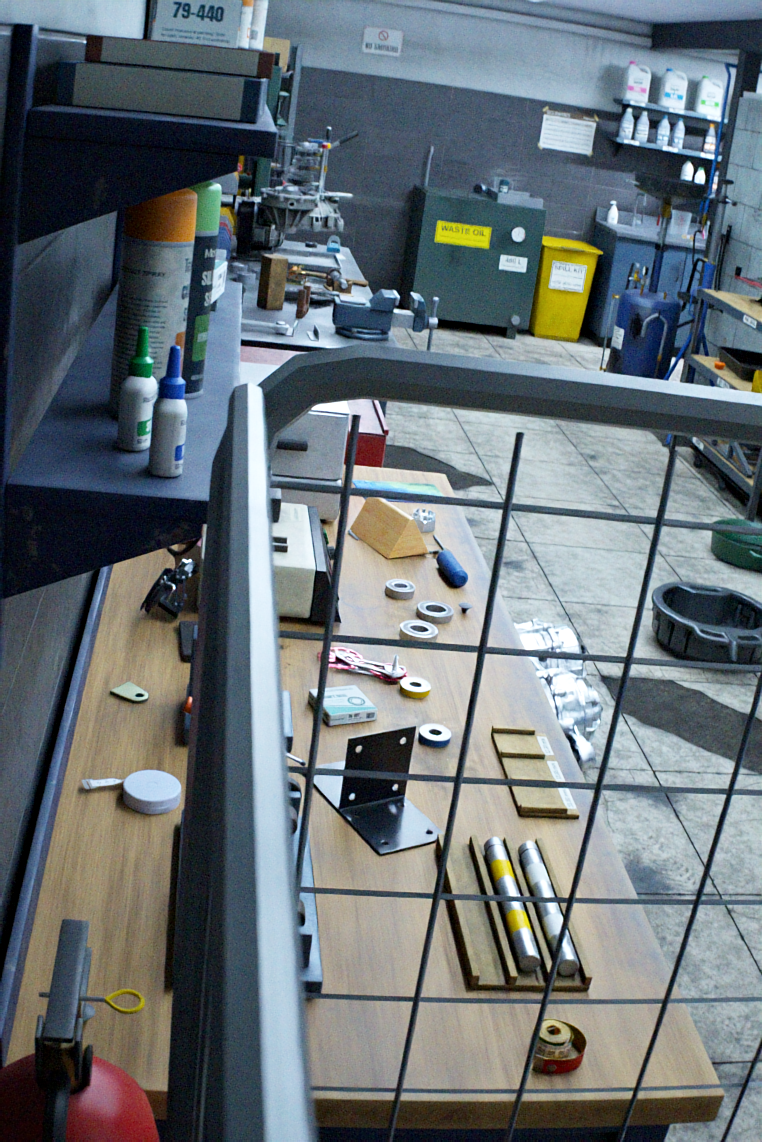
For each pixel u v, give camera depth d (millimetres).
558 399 563
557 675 3519
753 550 5262
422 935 1340
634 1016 1251
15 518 968
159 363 1126
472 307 9216
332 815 1538
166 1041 1132
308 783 635
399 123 9372
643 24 9263
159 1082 1080
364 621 2086
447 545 2470
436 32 9148
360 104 9289
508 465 6263
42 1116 847
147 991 1193
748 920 2953
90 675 1780
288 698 1745
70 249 1313
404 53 9185
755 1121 2305
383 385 553
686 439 7306
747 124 7444
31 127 856
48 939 1240
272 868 227
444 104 9351
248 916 212
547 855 1480
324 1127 1153
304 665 1907
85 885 1334
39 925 1258
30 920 1228
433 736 1732
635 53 9343
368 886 1411
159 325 1112
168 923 1297
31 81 852
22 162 864
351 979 1256
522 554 5117
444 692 1887
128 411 1047
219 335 1525
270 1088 174
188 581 2138
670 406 571
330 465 2432
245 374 2573
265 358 3628
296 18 9005
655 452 6908
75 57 1152
